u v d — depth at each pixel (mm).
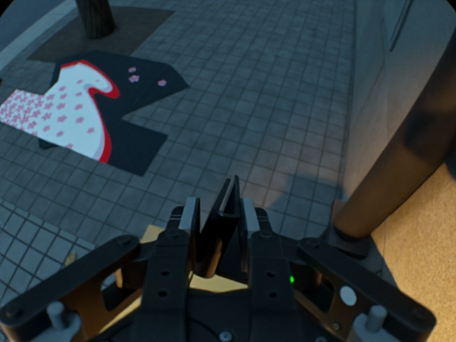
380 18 1238
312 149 1386
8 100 1575
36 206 1183
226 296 83
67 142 1376
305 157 1358
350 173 1175
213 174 1295
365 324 77
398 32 876
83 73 1689
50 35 2009
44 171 1286
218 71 1698
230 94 1585
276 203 1223
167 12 2135
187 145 1382
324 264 97
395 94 822
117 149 1358
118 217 1170
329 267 95
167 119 1473
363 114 1211
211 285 459
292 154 1366
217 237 129
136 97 1556
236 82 1643
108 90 1595
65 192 1227
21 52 1897
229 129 1442
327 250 105
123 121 1456
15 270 1020
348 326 89
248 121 1475
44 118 1472
